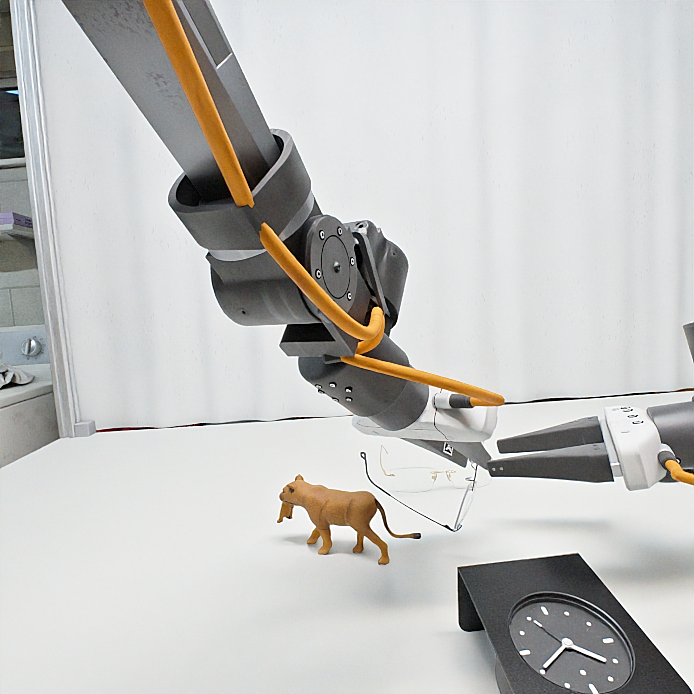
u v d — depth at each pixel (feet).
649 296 2.962
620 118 2.824
